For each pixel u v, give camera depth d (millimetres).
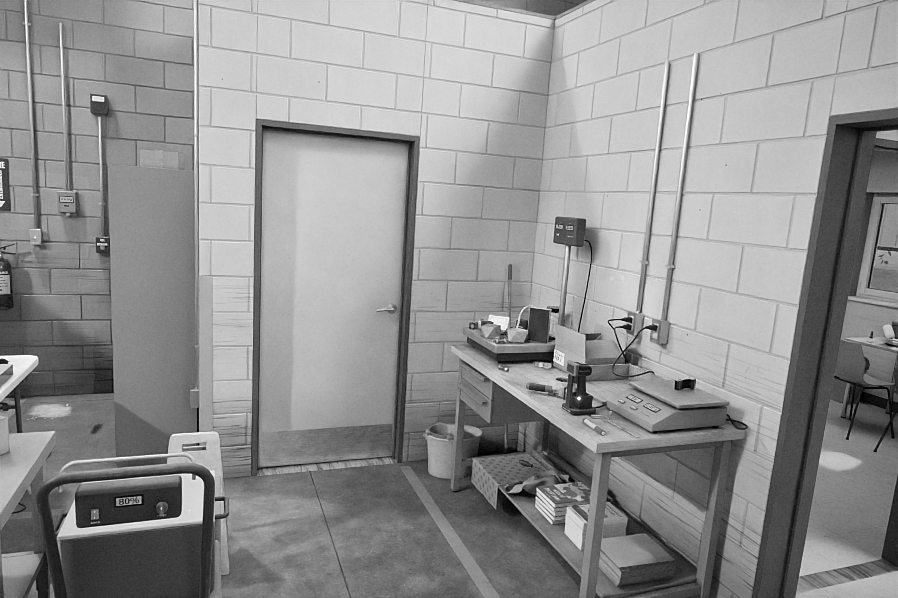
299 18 3360
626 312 3199
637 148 3117
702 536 2567
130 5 4579
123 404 3615
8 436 2029
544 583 2850
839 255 2233
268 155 3516
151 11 4633
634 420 2410
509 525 3348
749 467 2455
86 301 4824
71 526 1712
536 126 3973
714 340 2631
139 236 3487
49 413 4485
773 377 2352
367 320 3897
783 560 2426
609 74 3344
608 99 3351
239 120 3344
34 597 2524
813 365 2289
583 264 3576
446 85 3712
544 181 4006
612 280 3313
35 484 2170
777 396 2335
